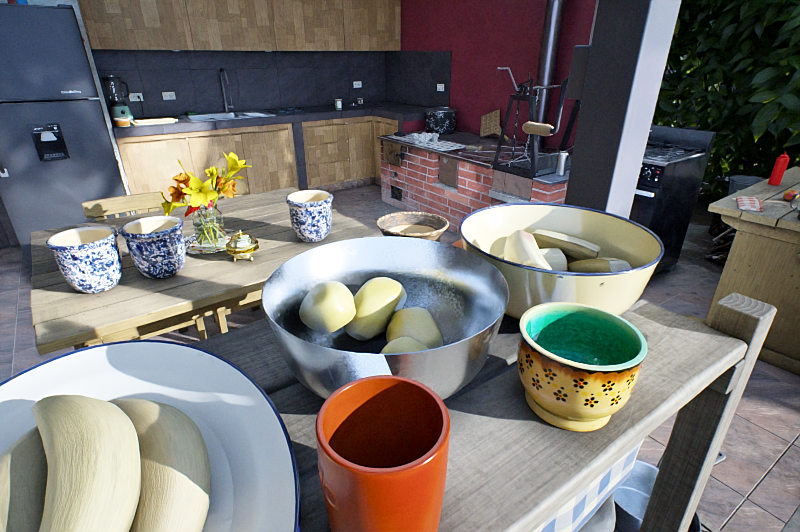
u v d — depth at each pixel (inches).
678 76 197.20
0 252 148.16
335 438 11.71
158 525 10.76
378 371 12.73
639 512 44.09
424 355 12.58
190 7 162.74
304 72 206.72
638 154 36.29
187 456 12.40
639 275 17.53
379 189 214.61
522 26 160.01
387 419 12.50
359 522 10.00
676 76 181.91
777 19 136.09
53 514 10.14
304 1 184.00
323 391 14.01
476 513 12.43
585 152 36.69
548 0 141.84
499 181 139.21
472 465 13.84
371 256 20.27
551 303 16.68
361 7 198.38
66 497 10.38
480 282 18.16
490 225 24.19
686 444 23.22
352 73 220.27
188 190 65.61
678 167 114.59
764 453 74.89
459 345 12.96
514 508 12.57
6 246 151.33
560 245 22.92
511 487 13.16
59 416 12.65
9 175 119.00
